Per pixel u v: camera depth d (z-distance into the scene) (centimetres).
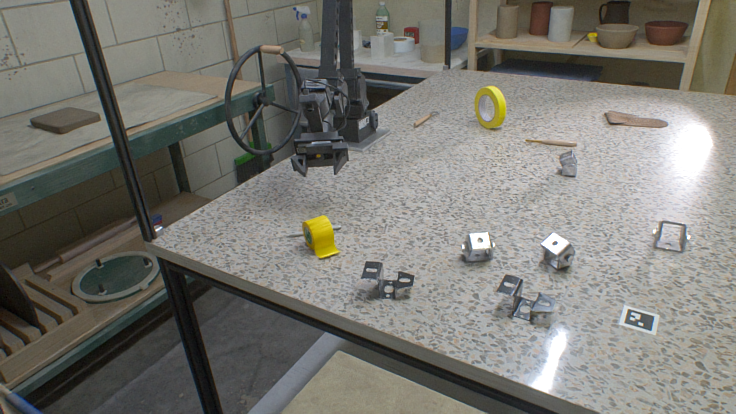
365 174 129.4
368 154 140.5
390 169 131.3
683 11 225.3
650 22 219.6
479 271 91.6
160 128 165.7
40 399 179.7
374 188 122.3
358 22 314.4
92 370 190.5
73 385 184.5
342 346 163.3
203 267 98.7
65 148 151.8
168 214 233.8
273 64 303.5
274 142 318.9
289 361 189.7
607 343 74.7
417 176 126.9
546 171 125.8
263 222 110.7
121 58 223.2
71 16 202.2
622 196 112.9
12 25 185.9
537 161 131.2
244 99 194.0
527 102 173.1
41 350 155.0
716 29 221.8
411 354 78.2
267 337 201.5
